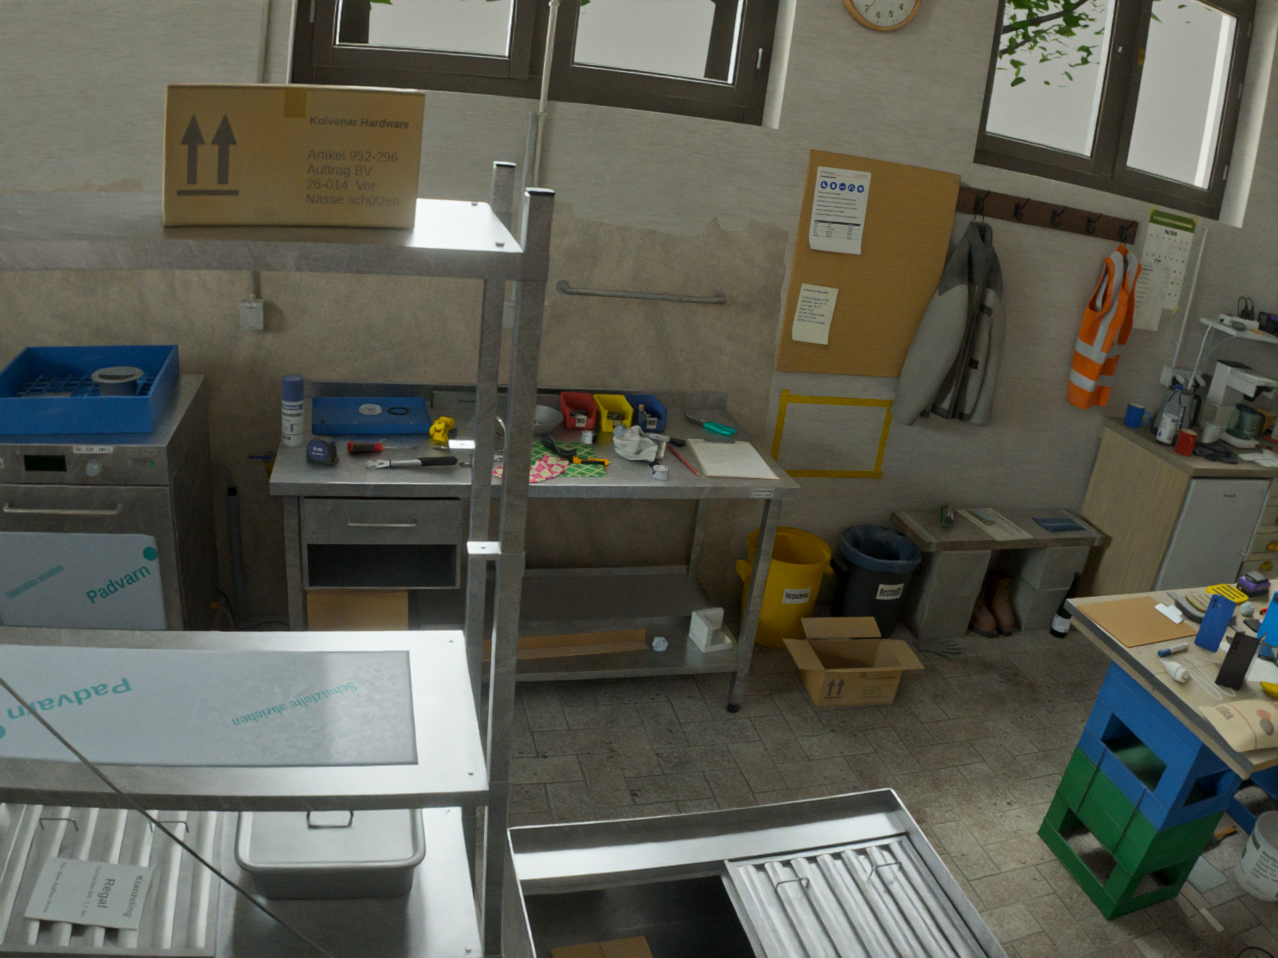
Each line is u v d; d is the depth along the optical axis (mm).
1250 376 3668
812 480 3637
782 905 1767
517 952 1703
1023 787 2859
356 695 1419
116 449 2158
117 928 1307
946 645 3666
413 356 3038
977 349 3407
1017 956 2175
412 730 1362
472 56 2825
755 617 2973
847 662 3389
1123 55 3408
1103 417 3921
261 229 976
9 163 2423
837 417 3554
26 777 1097
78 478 2156
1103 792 2384
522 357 1058
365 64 2747
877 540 3749
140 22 2384
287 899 1467
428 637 1603
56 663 1341
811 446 3575
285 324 2881
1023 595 3854
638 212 3045
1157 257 3663
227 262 909
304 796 1195
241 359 2885
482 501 1496
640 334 3215
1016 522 3805
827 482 3659
